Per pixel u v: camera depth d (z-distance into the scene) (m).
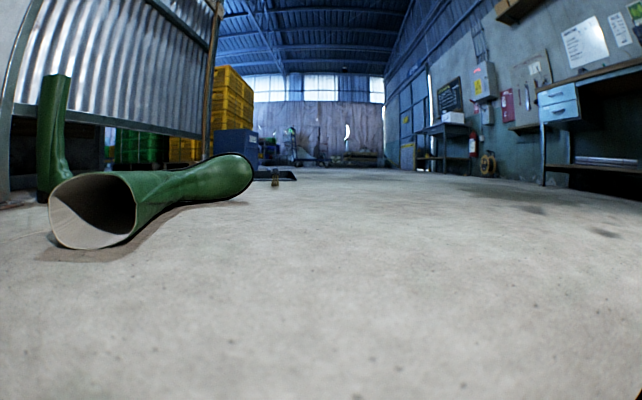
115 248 0.214
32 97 0.382
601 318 0.051
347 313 0.140
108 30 0.648
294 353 0.103
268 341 0.112
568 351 0.050
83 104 0.626
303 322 0.131
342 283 0.182
